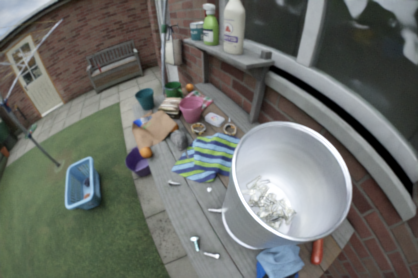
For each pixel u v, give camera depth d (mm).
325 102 397
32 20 1045
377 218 257
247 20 1062
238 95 810
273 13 1078
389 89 683
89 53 2470
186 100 727
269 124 308
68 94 2767
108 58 2784
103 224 1153
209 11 486
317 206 298
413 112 486
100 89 2833
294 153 365
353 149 307
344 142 332
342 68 1104
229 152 607
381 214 243
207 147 603
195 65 1130
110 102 2541
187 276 899
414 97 435
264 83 556
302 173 374
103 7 1912
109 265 903
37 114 2458
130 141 1841
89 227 1114
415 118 476
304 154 342
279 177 465
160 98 909
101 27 2218
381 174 228
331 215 216
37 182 1397
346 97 351
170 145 655
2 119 1589
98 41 2404
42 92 2266
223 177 546
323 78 404
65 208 1211
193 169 570
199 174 552
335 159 256
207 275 334
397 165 214
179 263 970
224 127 685
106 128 2046
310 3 283
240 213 232
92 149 1782
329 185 271
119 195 1363
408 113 545
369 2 408
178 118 757
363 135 297
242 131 699
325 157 285
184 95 919
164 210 1273
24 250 719
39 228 980
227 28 439
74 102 2798
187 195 506
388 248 189
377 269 208
